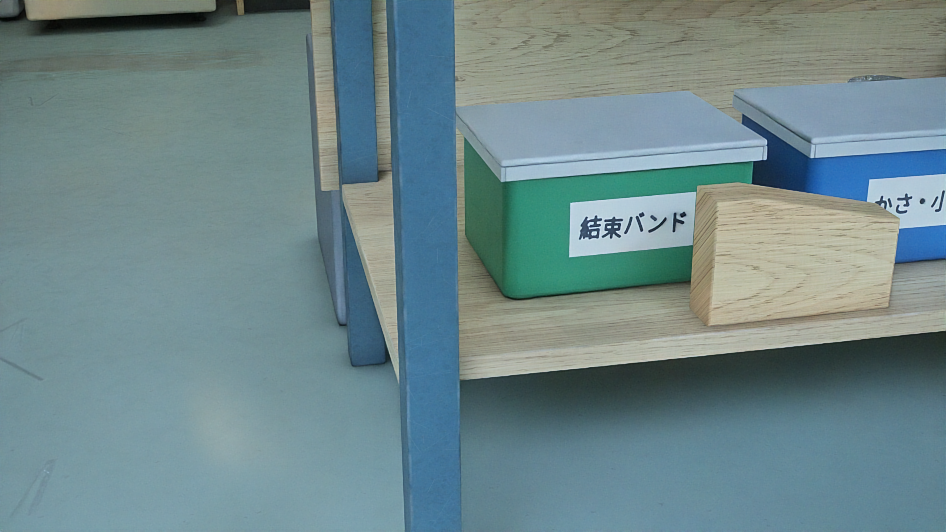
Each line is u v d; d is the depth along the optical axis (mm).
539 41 1331
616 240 1019
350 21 1243
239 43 3004
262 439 1245
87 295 1586
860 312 993
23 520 1113
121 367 1396
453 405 893
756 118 1120
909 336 1451
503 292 1022
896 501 1129
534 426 1264
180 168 2081
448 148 818
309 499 1143
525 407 1302
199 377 1372
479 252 1095
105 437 1251
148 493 1154
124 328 1493
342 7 1236
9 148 2202
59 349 1440
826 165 1032
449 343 873
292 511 1125
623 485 1160
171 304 1558
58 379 1370
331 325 1495
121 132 2289
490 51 1324
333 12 1237
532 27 1323
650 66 1366
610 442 1233
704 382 1350
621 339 952
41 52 2940
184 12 3167
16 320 1517
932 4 1405
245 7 3379
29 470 1193
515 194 983
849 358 1399
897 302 1011
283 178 2025
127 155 2153
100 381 1365
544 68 1343
